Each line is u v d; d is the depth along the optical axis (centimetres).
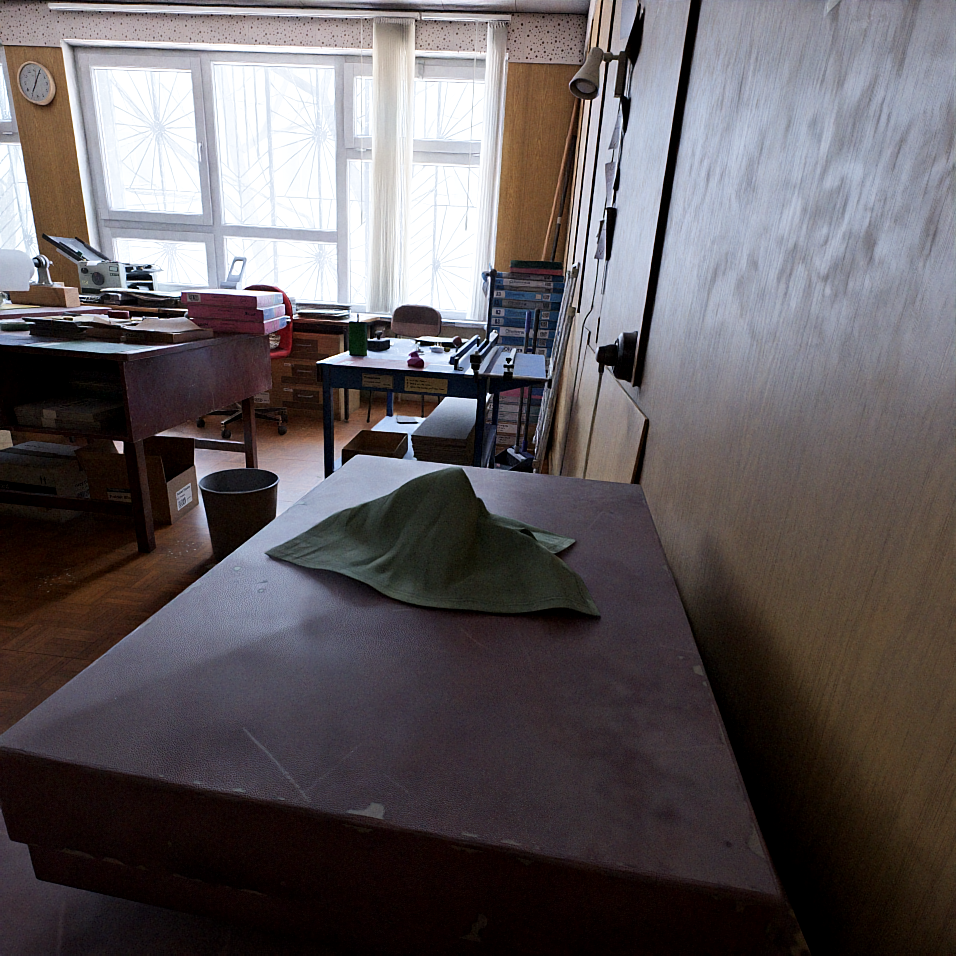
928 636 24.3
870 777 27.1
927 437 25.4
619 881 20.3
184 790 22.4
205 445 300.8
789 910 28.6
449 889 21.8
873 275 30.7
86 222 484.0
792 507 37.4
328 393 206.0
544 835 21.4
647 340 90.1
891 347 28.6
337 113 448.8
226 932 26.1
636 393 95.4
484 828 21.5
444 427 234.7
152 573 207.0
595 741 26.0
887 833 25.6
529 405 336.0
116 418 213.6
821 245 36.7
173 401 221.9
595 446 130.0
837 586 31.4
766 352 43.8
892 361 28.4
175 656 29.8
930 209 26.6
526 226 448.9
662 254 84.9
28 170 475.7
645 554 44.6
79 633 171.8
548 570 37.8
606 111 199.9
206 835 23.0
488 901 21.7
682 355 68.3
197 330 233.3
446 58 429.4
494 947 23.0
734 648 44.7
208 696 27.2
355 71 436.8
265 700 27.2
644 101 116.1
